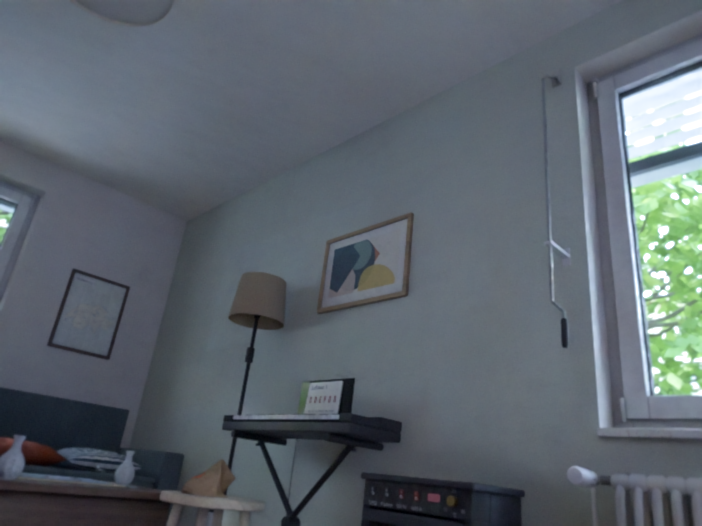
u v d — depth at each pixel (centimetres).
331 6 230.5
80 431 333.5
